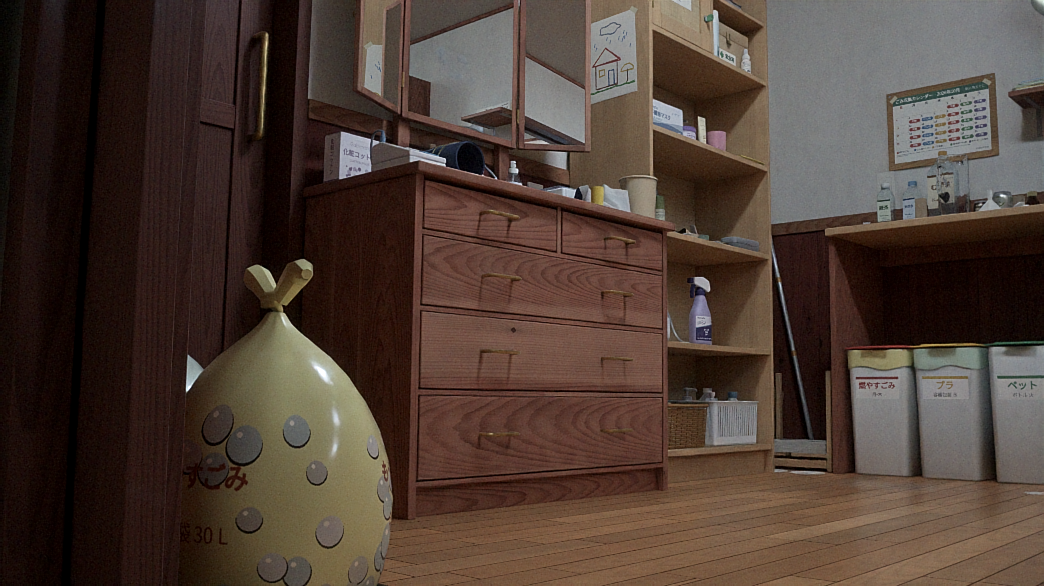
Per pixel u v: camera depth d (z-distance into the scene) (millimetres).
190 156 834
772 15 4093
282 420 956
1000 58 3426
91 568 712
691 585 1321
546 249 2346
